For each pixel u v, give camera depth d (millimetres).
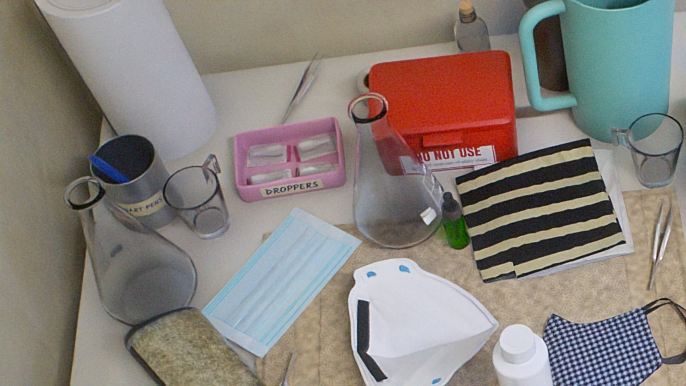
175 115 1265
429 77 1245
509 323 1167
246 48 1378
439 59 1258
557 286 1186
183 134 1291
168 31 1205
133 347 1102
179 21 1330
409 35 1391
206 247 1246
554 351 1136
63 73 1355
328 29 1367
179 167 1306
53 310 1243
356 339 1129
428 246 1222
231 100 1353
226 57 1386
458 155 1251
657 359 1123
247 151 1308
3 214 1159
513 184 1244
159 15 1183
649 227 1216
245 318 1186
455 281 1197
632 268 1191
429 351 1137
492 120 1210
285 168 1291
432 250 1219
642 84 1201
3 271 1143
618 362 1122
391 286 1141
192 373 1090
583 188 1232
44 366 1204
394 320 1143
